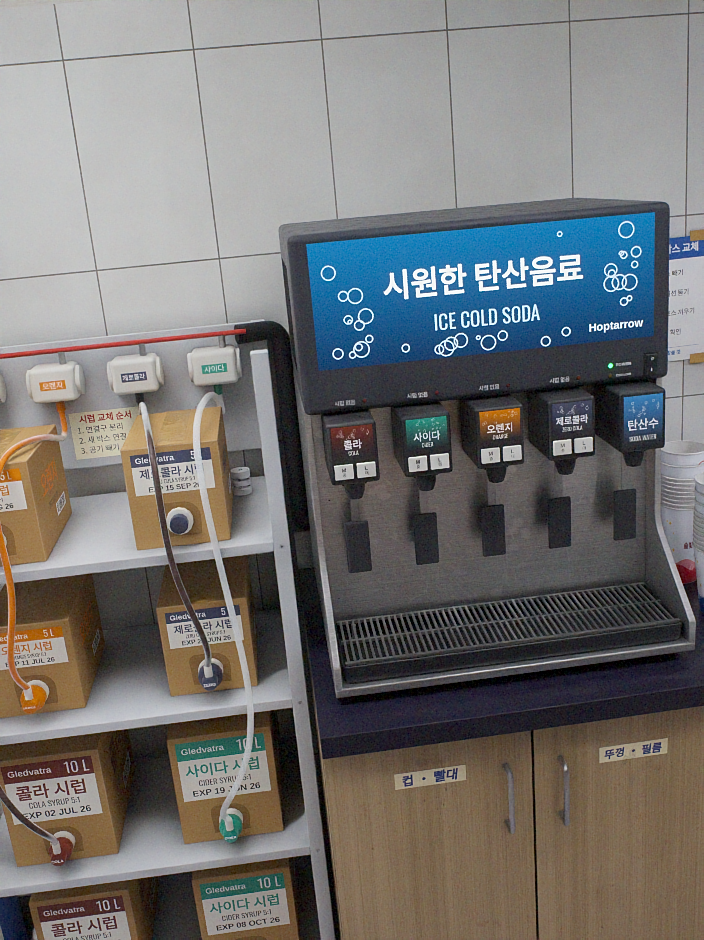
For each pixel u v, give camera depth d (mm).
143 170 1860
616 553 1742
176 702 1791
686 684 1535
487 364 1537
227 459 1882
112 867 1860
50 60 1783
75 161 1841
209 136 1855
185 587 1836
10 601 1614
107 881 1845
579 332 1537
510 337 1527
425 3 1827
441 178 1928
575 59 1888
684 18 1887
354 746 1489
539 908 1661
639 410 1530
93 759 1827
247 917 1977
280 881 1959
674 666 1592
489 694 1559
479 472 1665
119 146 1842
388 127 1887
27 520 1647
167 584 1857
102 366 1919
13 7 1750
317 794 1836
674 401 2127
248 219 1910
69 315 1926
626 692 1528
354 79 1853
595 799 1604
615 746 1576
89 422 1949
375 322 1496
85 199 1864
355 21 1822
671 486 1829
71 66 1790
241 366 1951
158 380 1879
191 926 2145
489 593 1737
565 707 1511
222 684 1815
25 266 1888
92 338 1902
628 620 1683
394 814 1568
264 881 1954
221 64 1819
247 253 1929
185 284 1933
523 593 1745
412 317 1500
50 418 1938
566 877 1647
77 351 1905
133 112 1827
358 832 1570
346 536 1619
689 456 1795
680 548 1863
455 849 1603
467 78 1876
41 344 1893
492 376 1544
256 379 1583
